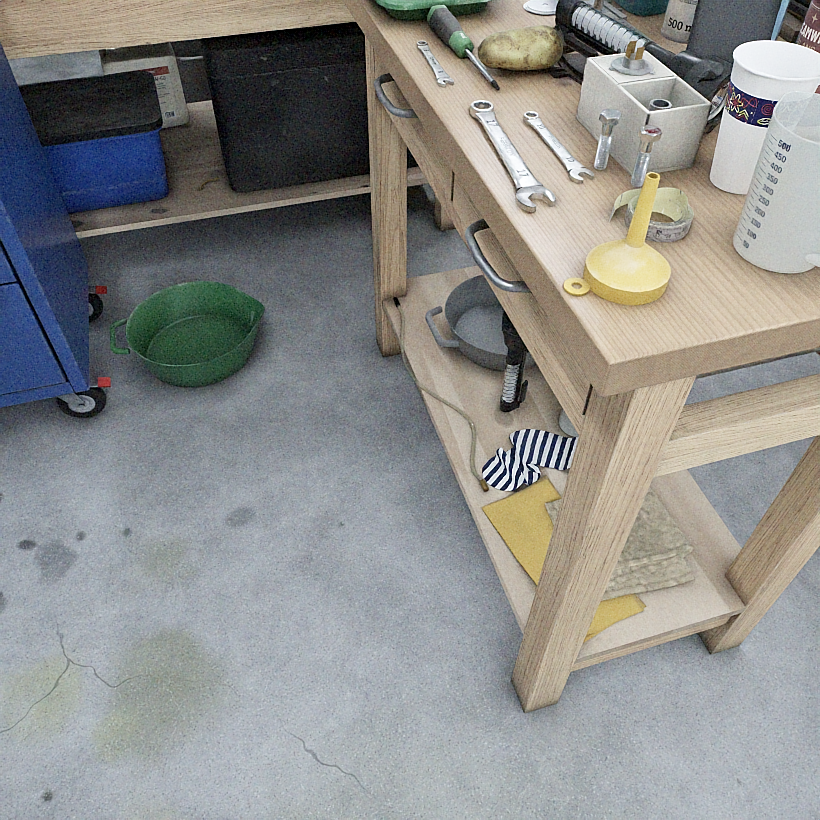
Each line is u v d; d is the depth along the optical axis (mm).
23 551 1399
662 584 1154
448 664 1256
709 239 661
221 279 1960
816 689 1231
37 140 1536
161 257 2024
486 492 1281
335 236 2096
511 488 1284
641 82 727
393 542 1418
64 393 1498
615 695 1222
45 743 1165
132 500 1480
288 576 1367
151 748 1161
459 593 1346
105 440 1584
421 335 1553
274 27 1597
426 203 2213
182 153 2054
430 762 1150
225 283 1949
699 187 720
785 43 664
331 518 1454
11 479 1513
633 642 1101
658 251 649
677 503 1268
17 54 1492
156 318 1792
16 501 1476
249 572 1372
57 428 1606
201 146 2081
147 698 1214
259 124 1797
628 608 1133
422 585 1356
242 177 1884
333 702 1212
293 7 1579
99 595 1339
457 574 1372
